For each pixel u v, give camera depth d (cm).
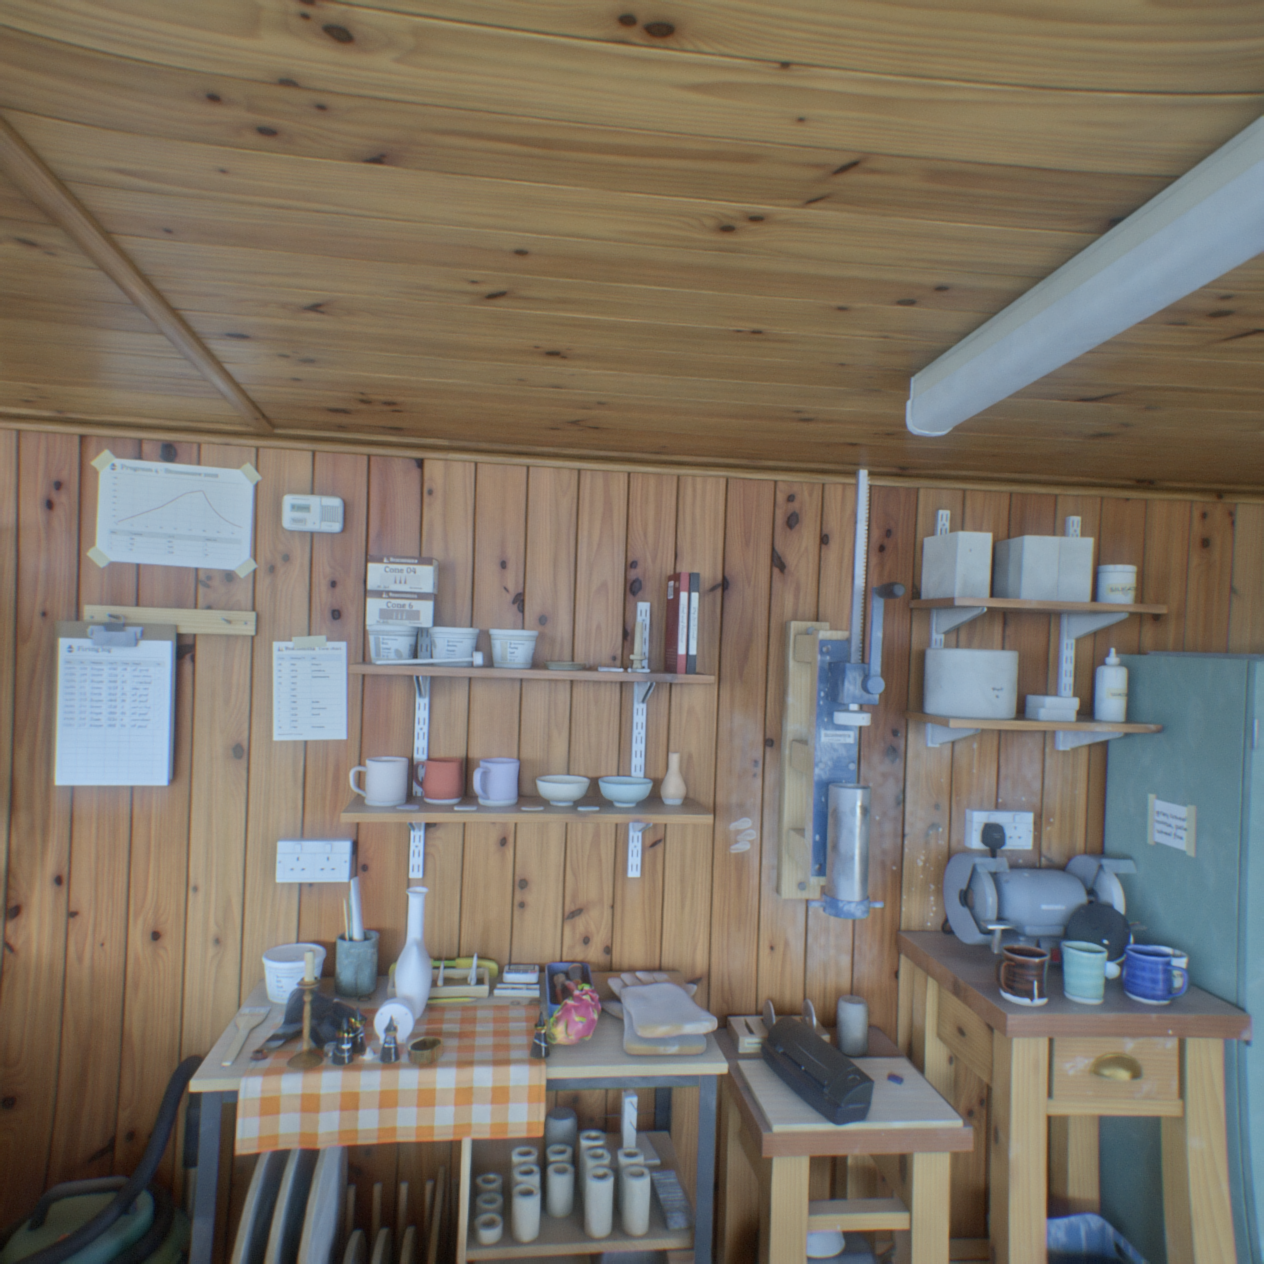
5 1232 184.3
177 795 204.8
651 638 217.8
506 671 194.7
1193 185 96.2
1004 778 230.2
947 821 228.5
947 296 126.5
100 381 175.0
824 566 223.0
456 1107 165.9
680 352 149.2
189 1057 192.1
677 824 219.7
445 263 120.6
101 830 203.0
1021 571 210.8
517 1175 181.5
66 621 198.7
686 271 120.7
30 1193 203.2
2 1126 202.1
